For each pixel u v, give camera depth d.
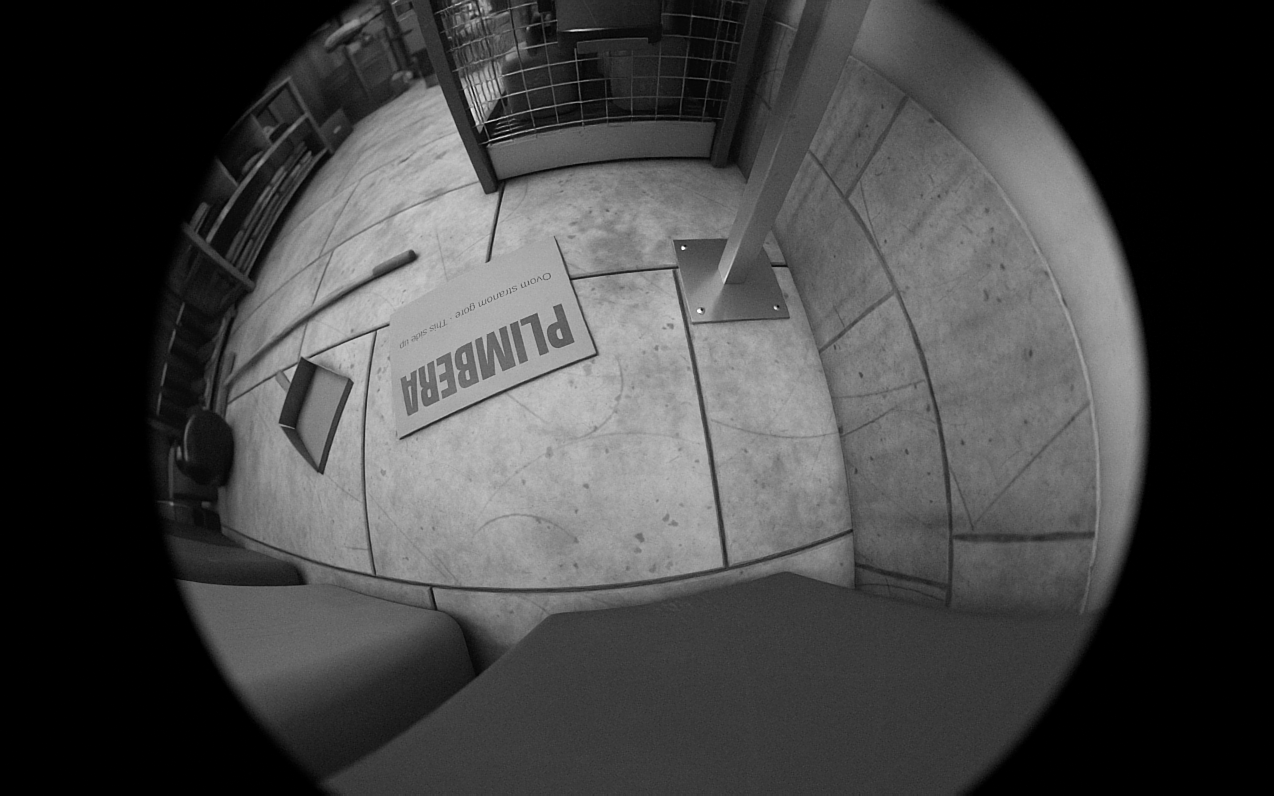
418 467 0.437
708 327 0.505
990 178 0.099
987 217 0.125
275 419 0.433
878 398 0.362
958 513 0.218
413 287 0.517
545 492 0.439
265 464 0.402
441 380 0.463
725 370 0.489
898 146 0.191
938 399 0.252
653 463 0.454
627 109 0.500
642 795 0.059
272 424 0.429
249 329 0.498
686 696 0.142
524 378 0.468
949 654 0.076
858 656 0.126
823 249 0.418
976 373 0.193
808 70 0.139
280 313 0.509
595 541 0.426
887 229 0.271
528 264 0.518
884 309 0.320
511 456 0.449
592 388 0.476
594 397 0.473
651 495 0.444
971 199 0.135
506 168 0.548
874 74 0.149
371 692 0.130
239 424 0.414
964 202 0.145
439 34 0.151
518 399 0.469
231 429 0.405
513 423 0.460
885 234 0.278
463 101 0.326
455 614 0.383
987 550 0.166
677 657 0.203
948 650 0.080
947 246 0.191
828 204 0.367
